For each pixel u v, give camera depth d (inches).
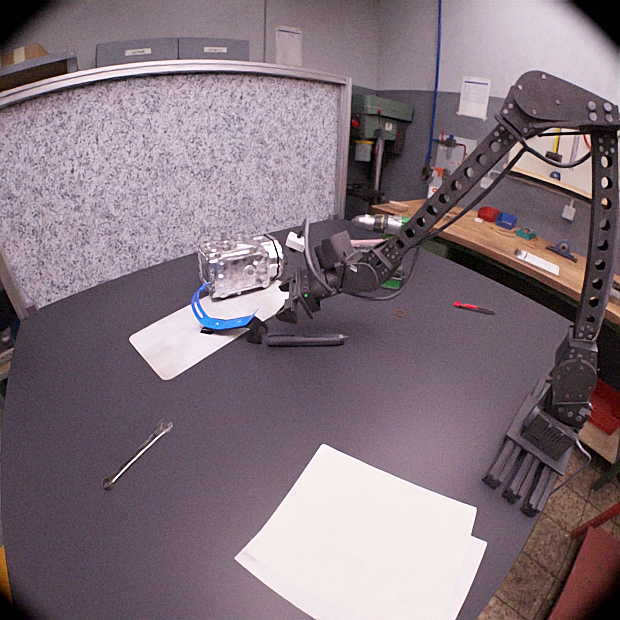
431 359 25.13
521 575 29.20
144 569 10.71
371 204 86.89
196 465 16.59
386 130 71.97
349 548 12.72
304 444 18.34
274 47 54.58
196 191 39.22
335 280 22.89
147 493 14.54
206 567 11.48
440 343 26.97
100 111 24.97
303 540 13.12
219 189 41.36
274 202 48.79
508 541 11.82
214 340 26.60
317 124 45.65
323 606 10.14
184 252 42.77
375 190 82.58
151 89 27.44
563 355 13.22
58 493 13.02
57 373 21.73
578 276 40.63
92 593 8.67
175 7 36.26
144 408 19.87
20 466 13.62
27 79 23.88
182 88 29.82
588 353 11.87
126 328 27.80
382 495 15.29
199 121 33.92
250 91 35.67
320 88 41.93
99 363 23.35
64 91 20.53
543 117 8.71
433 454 17.46
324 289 23.28
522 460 15.37
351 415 20.32
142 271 38.76
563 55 33.61
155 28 37.20
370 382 22.94
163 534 12.63
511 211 63.95
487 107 56.18
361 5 57.59
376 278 19.50
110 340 26.10
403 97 73.55
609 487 37.23
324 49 61.74
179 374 23.02
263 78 35.54
